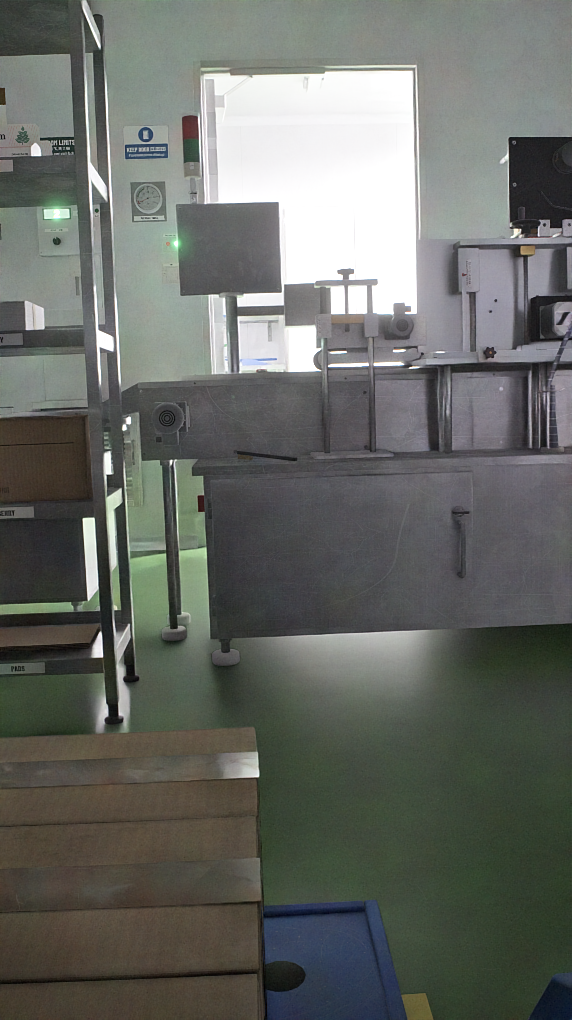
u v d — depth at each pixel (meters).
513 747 1.631
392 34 3.765
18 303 1.745
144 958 0.445
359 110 6.350
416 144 3.852
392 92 5.980
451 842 1.291
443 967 1.003
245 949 0.451
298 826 1.357
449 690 1.960
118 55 3.726
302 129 6.480
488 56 3.794
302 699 1.934
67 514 1.770
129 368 3.893
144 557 3.767
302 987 0.752
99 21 1.907
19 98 3.729
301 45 3.755
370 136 6.508
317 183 6.533
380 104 6.228
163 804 0.620
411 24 3.764
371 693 1.958
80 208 1.692
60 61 3.718
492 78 3.807
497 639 2.350
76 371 3.825
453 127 3.826
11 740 0.746
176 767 0.681
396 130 6.510
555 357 2.204
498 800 1.419
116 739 0.743
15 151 1.710
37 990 0.421
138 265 3.840
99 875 0.525
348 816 1.384
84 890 0.509
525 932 1.063
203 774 0.667
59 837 0.575
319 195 6.545
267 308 2.638
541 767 1.538
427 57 3.784
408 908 1.125
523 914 1.101
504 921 1.088
